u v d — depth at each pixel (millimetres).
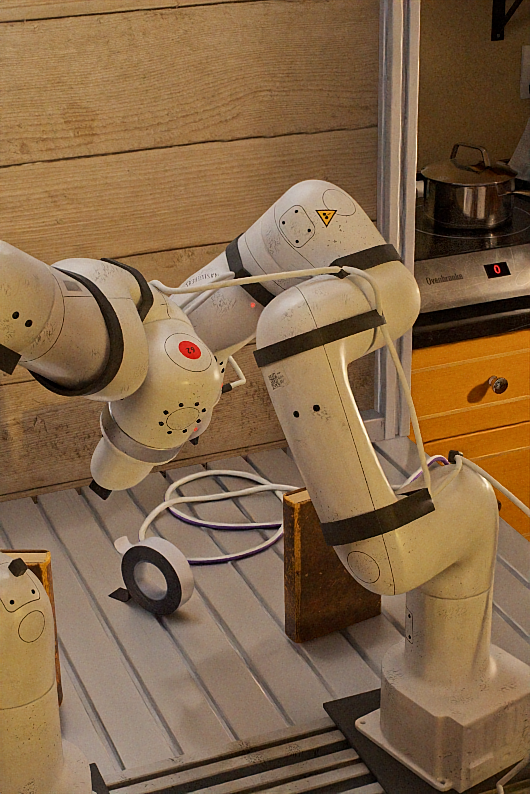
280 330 1210
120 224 1885
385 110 1952
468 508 1275
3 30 1738
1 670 1156
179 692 1564
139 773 1378
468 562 1306
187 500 1943
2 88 1763
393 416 2112
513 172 2547
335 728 1444
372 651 1629
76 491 1996
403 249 2019
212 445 2061
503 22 2960
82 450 1986
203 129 1880
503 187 2523
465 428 2487
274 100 1902
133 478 1305
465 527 1268
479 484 1298
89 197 1856
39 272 1083
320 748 1415
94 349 1130
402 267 1297
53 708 1208
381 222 2014
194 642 1651
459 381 2445
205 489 1992
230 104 1881
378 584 1231
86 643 1653
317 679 1602
